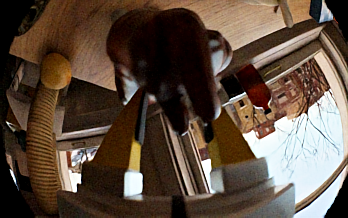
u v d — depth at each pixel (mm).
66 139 518
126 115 51
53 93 163
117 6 71
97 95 648
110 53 58
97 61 124
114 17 75
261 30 139
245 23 126
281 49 324
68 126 486
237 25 130
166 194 467
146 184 499
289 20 61
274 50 326
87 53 104
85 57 108
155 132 571
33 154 64
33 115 91
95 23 76
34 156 65
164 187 481
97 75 146
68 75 89
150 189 490
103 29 88
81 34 77
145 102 62
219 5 97
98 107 617
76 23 61
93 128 513
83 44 90
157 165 527
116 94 686
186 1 89
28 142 62
